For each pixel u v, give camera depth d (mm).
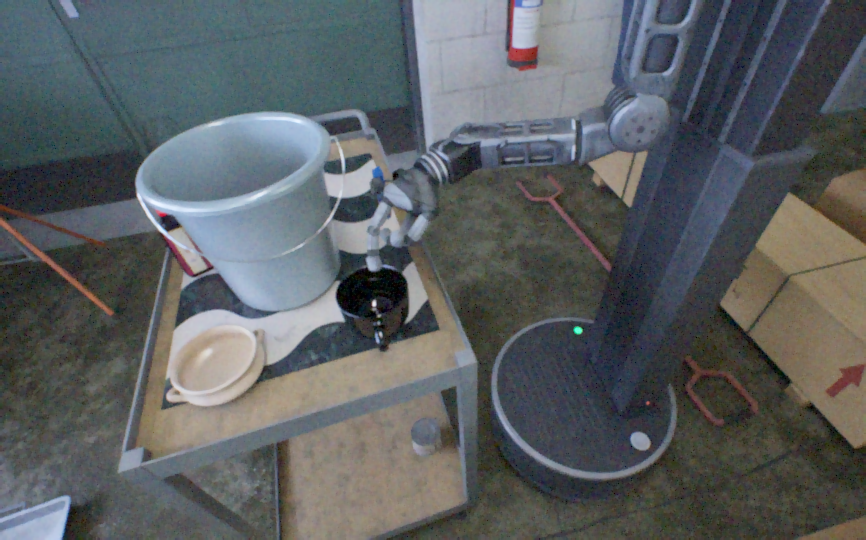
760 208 704
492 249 2090
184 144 711
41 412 1599
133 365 1726
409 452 1250
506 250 2079
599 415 1206
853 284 1342
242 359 708
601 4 2092
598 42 2219
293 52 2236
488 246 2107
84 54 2035
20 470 1448
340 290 707
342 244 908
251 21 2101
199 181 748
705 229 746
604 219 2201
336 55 2294
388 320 670
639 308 1000
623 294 1059
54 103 2142
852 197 1792
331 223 761
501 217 2262
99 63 2073
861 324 1236
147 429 639
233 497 1347
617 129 635
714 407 1464
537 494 1303
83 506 1354
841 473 1295
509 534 1232
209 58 2166
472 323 1777
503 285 1918
